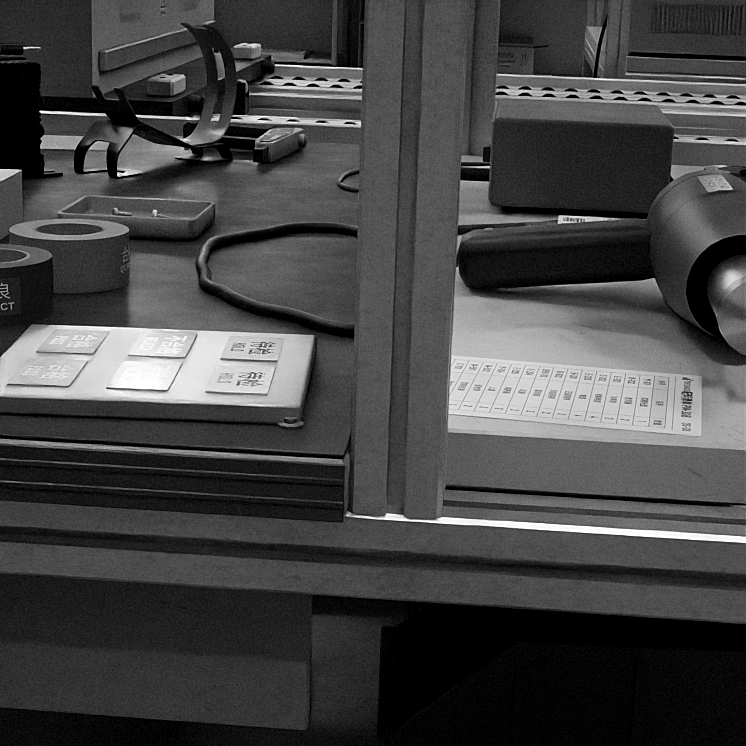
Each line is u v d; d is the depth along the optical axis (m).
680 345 0.886
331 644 1.224
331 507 0.682
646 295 1.006
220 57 2.663
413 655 1.107
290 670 0.816
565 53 9.321
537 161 1.265
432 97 0.645
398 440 0.695
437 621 1.100
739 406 0.773
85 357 0.781
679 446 0.715
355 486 0.691
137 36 2.205
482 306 0.961
